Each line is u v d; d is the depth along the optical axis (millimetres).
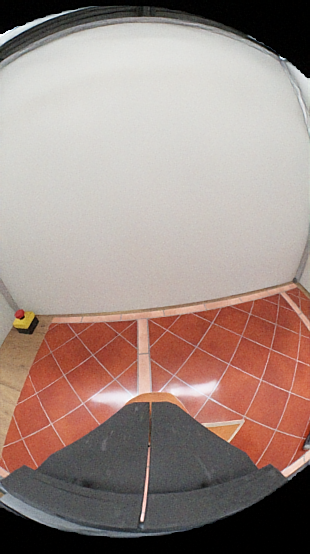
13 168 289
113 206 346
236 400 199
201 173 289
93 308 520
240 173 271
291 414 97
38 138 254
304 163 187
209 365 293
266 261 387
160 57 119
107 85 184
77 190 328
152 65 140
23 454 130
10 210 351
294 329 264
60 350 407
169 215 349
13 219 365
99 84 182
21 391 285
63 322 510
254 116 172
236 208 320
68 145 270
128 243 393
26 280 477
